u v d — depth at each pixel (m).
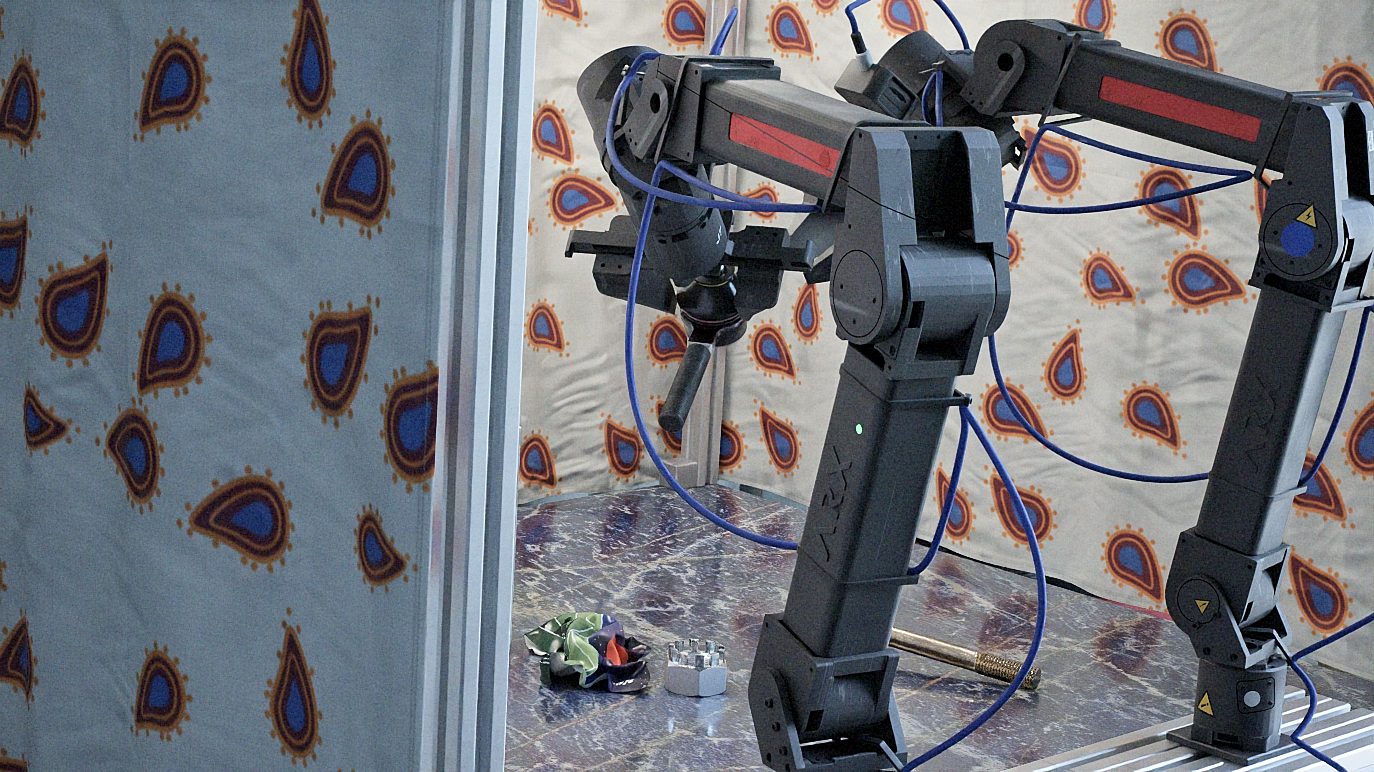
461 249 1.208
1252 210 2.210
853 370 1.458
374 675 1.252
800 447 2.634
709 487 2.687
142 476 1.389
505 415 1.221
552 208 2.542
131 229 1.377
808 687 1.506
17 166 1.477
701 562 2.394
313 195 1.271
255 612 1.343
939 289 1.414
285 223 1.294
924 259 1.415
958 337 1.442
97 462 1.447
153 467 1.377
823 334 2.585
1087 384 2.355
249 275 1.314
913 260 1.411
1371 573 2.140
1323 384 1.779
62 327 1.449
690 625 2.192
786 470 2.658
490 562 1.238
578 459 2.622
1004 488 2.430
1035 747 1.931
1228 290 2.237
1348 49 2.116
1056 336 2.378
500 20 1.175
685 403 1.767
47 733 1.499
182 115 1.328
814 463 2.614
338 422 1.268
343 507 1.272
